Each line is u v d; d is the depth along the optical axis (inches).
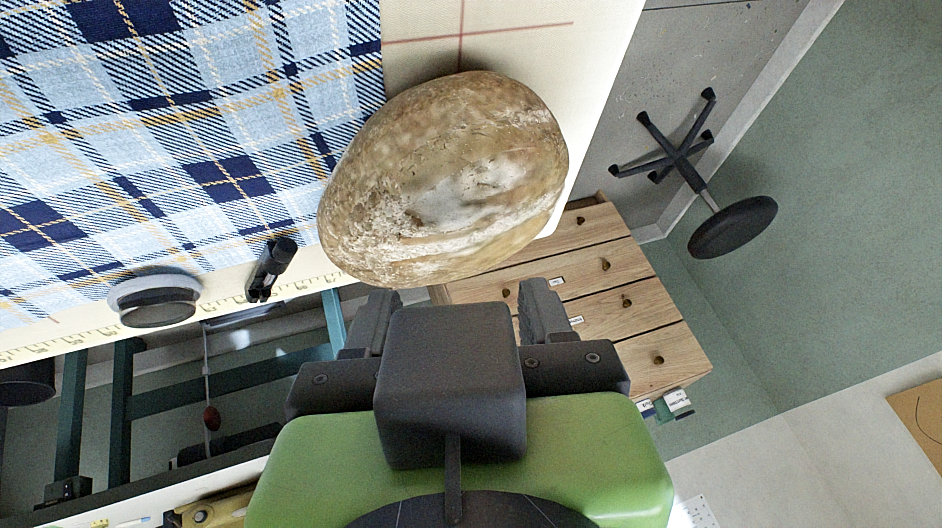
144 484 44.98
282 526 3.61
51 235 10.27
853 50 57.19
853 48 57.13
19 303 11.58
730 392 83.42
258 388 75.40
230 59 8.40
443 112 8.54
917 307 57.25
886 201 57.83
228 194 11.08
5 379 53.19
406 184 8.83
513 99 8.86
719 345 88.36
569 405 4.43
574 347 5.25
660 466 3.84
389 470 3.90
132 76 8.07
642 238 99.81
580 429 4.17
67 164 9.00
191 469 46.12
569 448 3.99
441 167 8.61
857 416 68.35
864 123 58.08
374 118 9.18
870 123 57.42
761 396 83.61
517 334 64.62
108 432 69.54
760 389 84.33
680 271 96.82
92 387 72.71
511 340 4.09
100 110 8.36
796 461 77.90
